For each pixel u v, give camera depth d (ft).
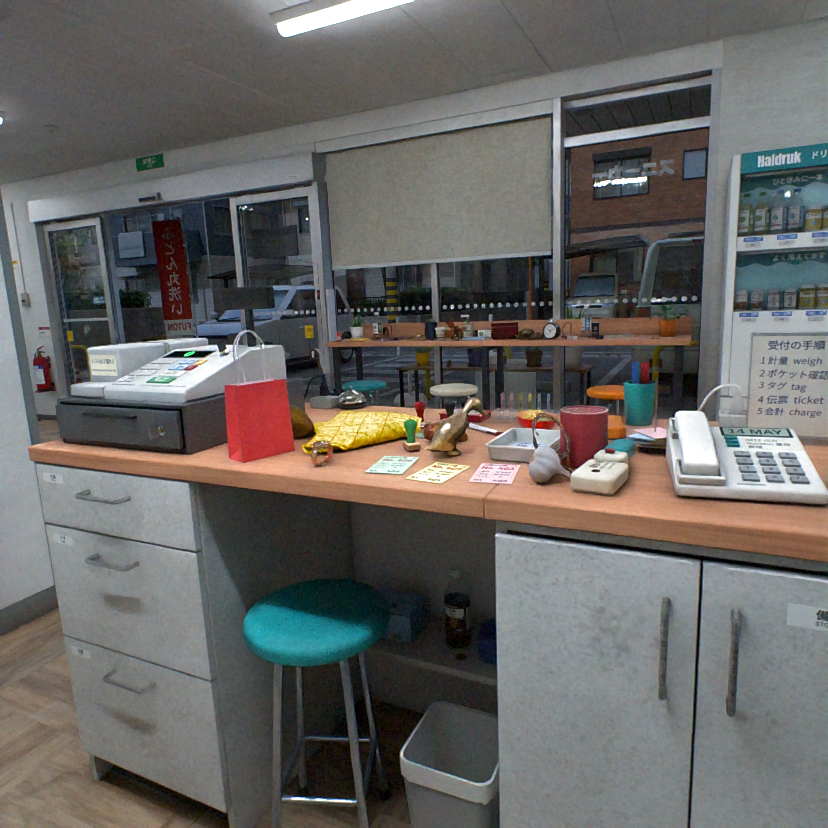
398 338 14.538
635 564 2.711
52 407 22.370
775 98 11.209
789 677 2.515
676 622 2.678
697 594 2.616
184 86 12.702
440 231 14.760
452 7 9.737
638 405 4.308
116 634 4.512
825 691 2.465
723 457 2.983
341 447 3.921
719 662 2.629
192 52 11.025
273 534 4.670
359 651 3.830
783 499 2.677
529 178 13.618
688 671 2.695
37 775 5.200
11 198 21.211
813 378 3.624
